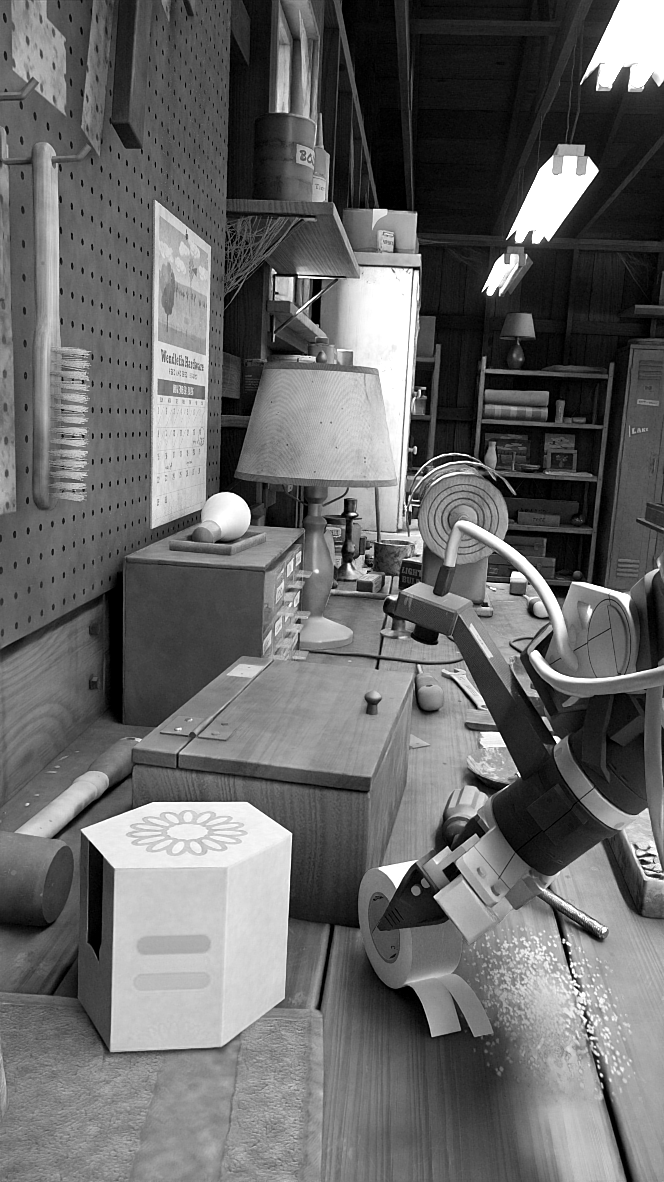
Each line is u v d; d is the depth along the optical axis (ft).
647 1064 1.637
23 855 1.927
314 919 2.041
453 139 19.140
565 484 22.848
